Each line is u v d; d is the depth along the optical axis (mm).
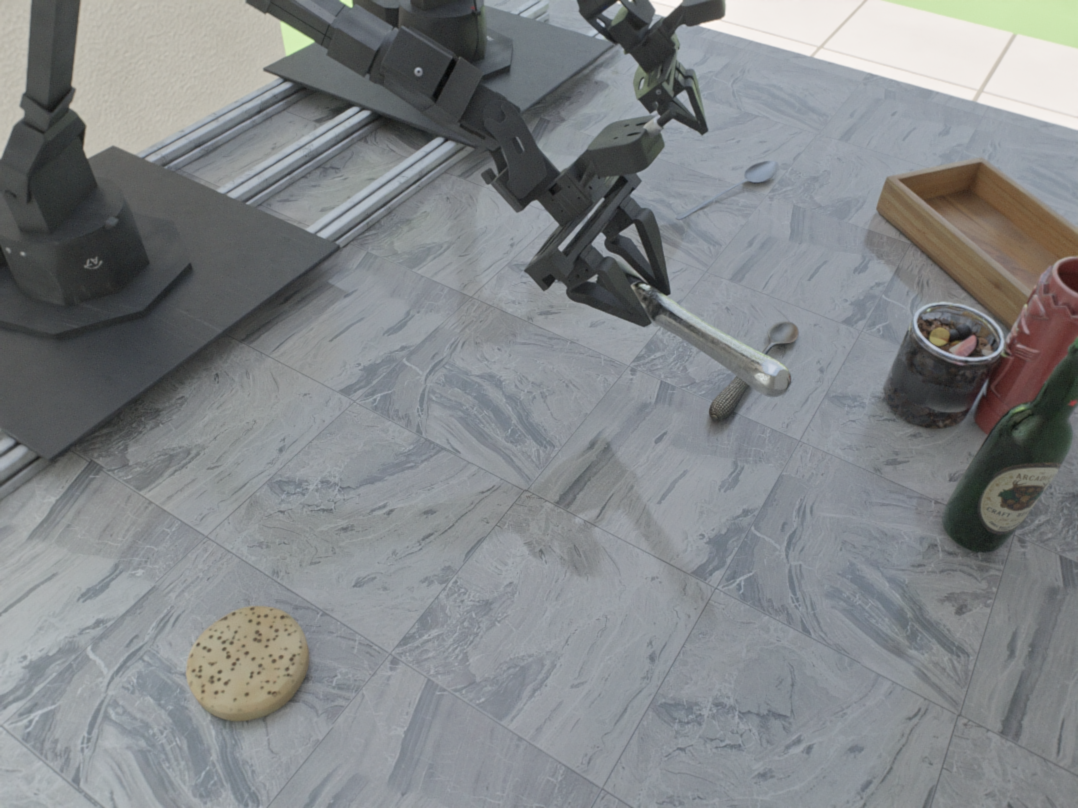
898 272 1047
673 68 1066
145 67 2307
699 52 1447
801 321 979
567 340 945
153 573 730
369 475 809
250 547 750
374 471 812
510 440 844
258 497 787
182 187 1062
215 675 648
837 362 934
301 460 818
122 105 2295
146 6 2239
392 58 667
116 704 651
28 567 730
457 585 730
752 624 713
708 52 1448
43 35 727
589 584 735
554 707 660
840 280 1033
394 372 903
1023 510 719
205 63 2462
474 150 1211
